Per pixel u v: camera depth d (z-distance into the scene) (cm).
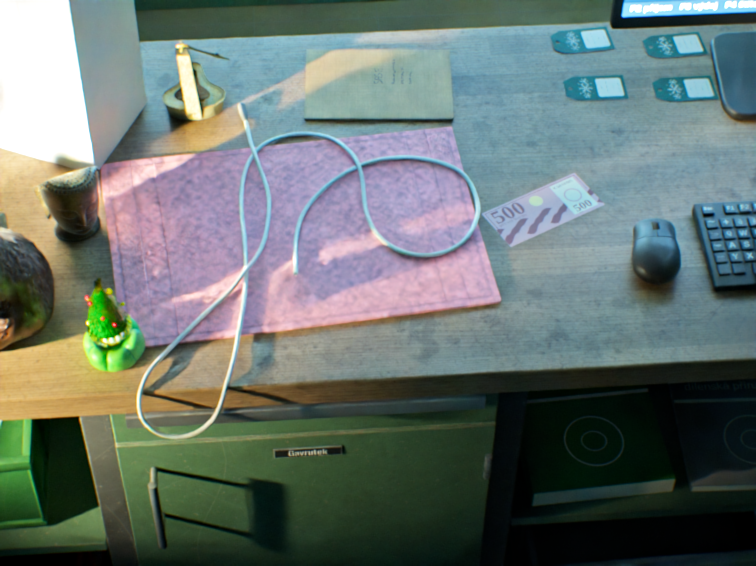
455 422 201.1
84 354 189.3
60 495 225.5
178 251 200.1
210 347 190.2
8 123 208.6
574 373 189.2
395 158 211.2
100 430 199.8
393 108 218.4
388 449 204.2
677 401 236.1
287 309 193.8
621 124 217.3
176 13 375.6
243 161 211.1
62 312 193.6
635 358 189.7
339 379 187.2
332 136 215.1
